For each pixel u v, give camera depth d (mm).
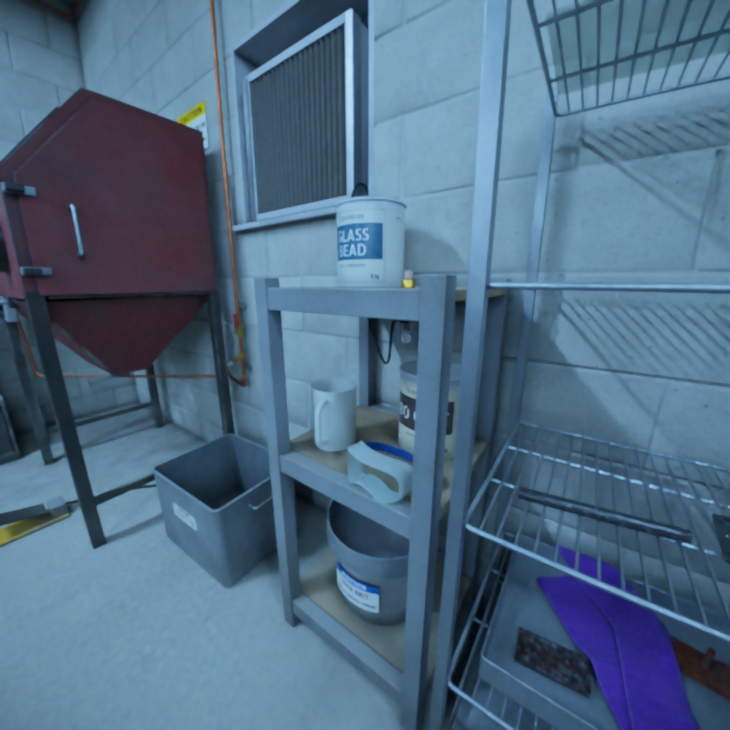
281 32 1019
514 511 824
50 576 981
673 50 400
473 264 340
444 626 468
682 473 602
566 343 679
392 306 460
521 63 624
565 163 617
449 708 678
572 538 750
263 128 1097
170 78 1365
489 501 861
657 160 538
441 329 419
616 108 554
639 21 358
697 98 493
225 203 1299
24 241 850
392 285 727
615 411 649
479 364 365
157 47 1381
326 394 692
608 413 658
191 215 1191
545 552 708
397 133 808
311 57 923
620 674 486
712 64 475
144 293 1113
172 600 918
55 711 656
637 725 420
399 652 706
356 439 788
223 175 1211
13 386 1900
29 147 828
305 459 698
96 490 1413
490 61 292
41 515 1180
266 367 672
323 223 1013
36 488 1417
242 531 971
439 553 976
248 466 1317
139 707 671
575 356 673
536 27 367
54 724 634
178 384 1952
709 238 518
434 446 462
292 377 1264
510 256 710
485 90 299
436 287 411
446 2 681
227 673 741
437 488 493
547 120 576
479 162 316
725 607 297
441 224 788
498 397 791
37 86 1783
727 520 405
